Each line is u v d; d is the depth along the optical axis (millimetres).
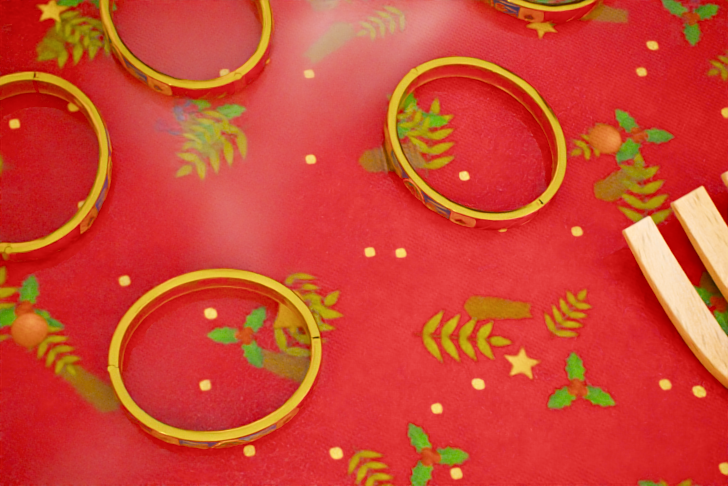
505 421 404
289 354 408
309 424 400
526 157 441
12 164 429
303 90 446
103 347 406
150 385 402
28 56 444
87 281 413
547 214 433
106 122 437
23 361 403
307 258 422
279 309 414
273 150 436
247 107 442
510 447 401
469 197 433
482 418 404
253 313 413
